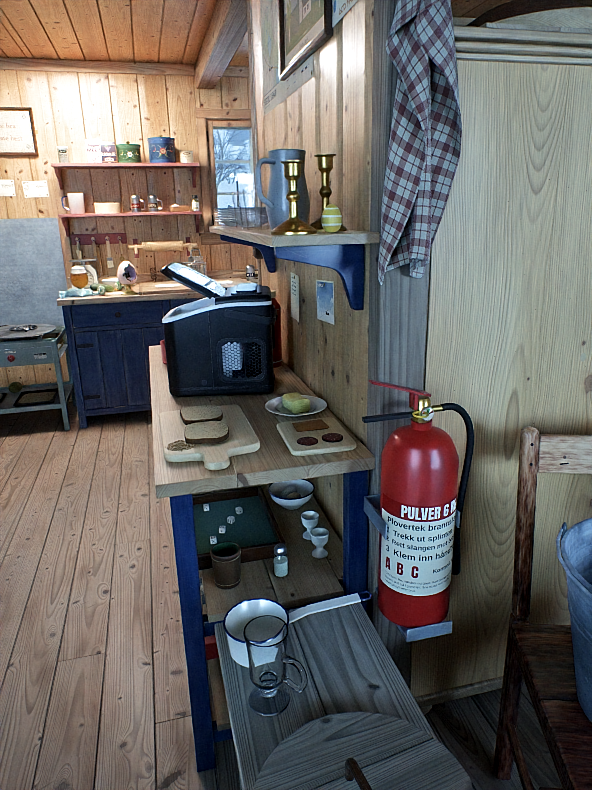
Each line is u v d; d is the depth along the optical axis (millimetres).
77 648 1773
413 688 1453
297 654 1107
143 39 3157
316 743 891
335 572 1389
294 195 1063
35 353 3403
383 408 1172
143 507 2620
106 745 1445
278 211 1274
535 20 1105
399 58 946
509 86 1063
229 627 1122
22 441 3428
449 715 1508
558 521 1411
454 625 1425
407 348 1146
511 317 1208
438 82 997
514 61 1046
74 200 3618
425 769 846
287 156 1244
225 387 1616
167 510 2588
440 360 1196
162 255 4015
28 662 1721
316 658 1096
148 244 3806
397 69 951
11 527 2476
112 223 3874
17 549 2310
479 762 1378
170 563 2194
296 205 1076
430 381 1204
